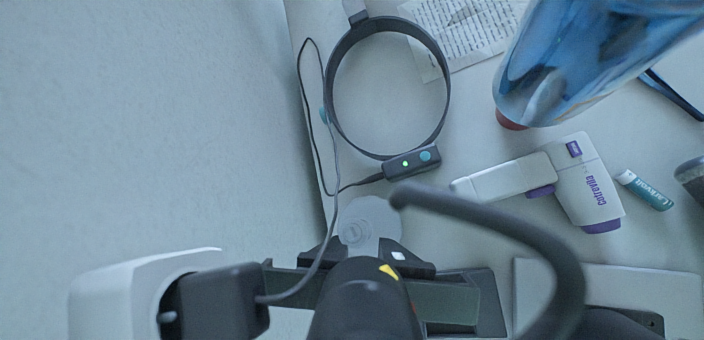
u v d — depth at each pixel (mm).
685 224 266
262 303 128
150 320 125
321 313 122
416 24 338
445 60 323
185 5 265
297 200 388
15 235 120
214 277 130
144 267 129
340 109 393
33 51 142
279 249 313
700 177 239
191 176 220
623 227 281
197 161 230
